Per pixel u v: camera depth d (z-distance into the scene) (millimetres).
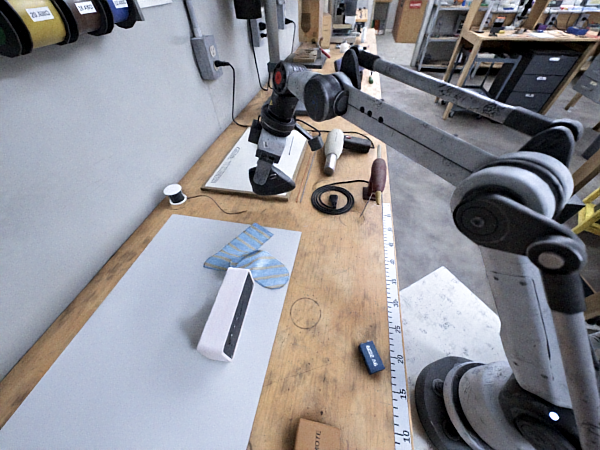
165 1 596
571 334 153
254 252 535
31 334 416
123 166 547
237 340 412
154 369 388
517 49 2612
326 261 526
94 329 433
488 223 178
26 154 377
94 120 472
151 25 571
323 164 788
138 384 374
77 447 325
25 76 364
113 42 488
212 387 369
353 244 557
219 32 850
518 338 221
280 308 454
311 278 498
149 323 439
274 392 365
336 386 368
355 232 582
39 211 404
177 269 517
